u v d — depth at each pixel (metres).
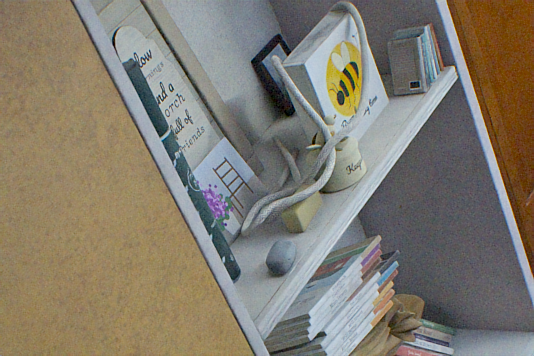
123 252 1.005
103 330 0.991
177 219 1.060
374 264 1.566
